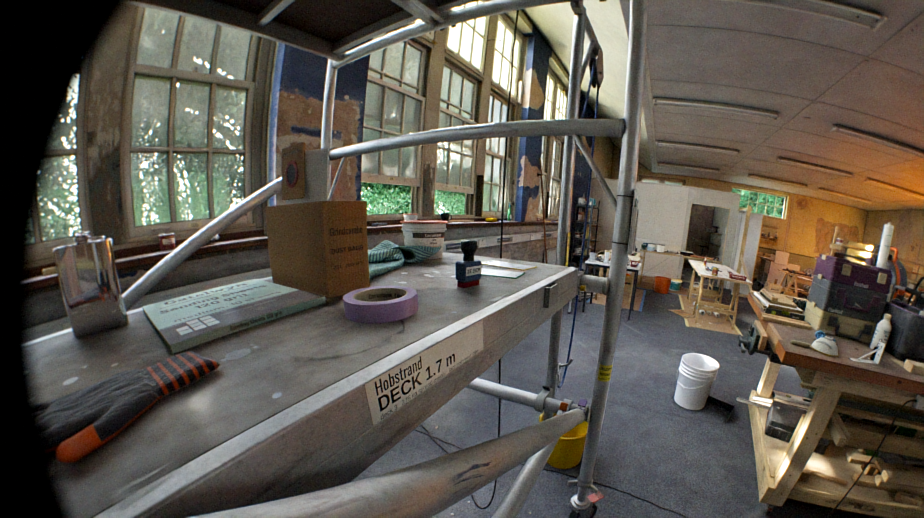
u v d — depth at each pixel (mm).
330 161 1190
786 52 1951
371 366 264
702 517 1297
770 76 2456
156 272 589
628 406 2274
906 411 1033
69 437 69
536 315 618
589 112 6719
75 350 151
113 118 492
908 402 799
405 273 663
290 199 444
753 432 1802
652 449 1812
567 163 952
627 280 5888
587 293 5244
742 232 6815
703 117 4178
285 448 165
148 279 565
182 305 314
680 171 9089
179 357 191
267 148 1245
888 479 1011
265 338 286
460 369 382
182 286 904
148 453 103
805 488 1144
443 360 343
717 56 2384
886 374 816
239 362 229
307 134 1366
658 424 2065
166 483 93
